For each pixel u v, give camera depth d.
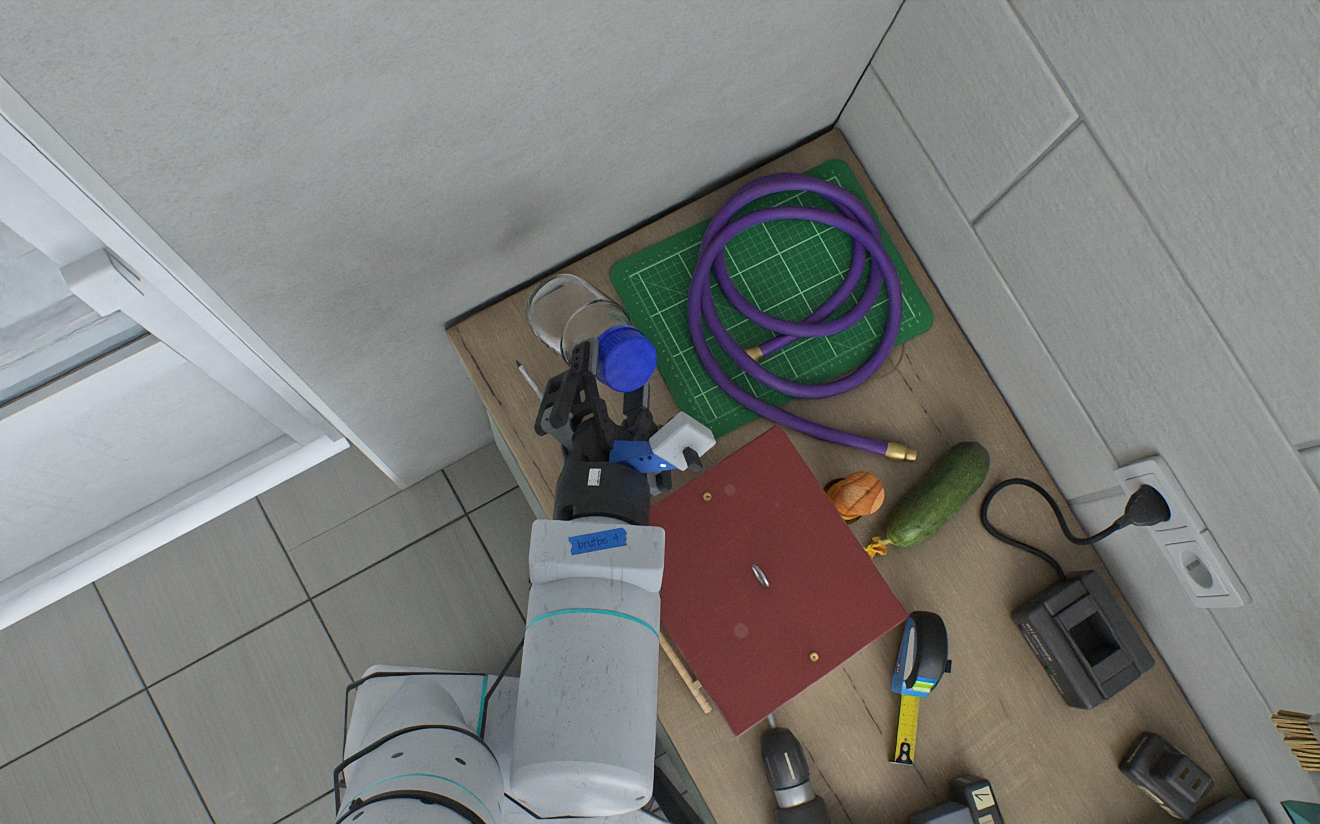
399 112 0.771
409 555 2.084
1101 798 1.236
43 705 1.991
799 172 1.328
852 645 1.059
